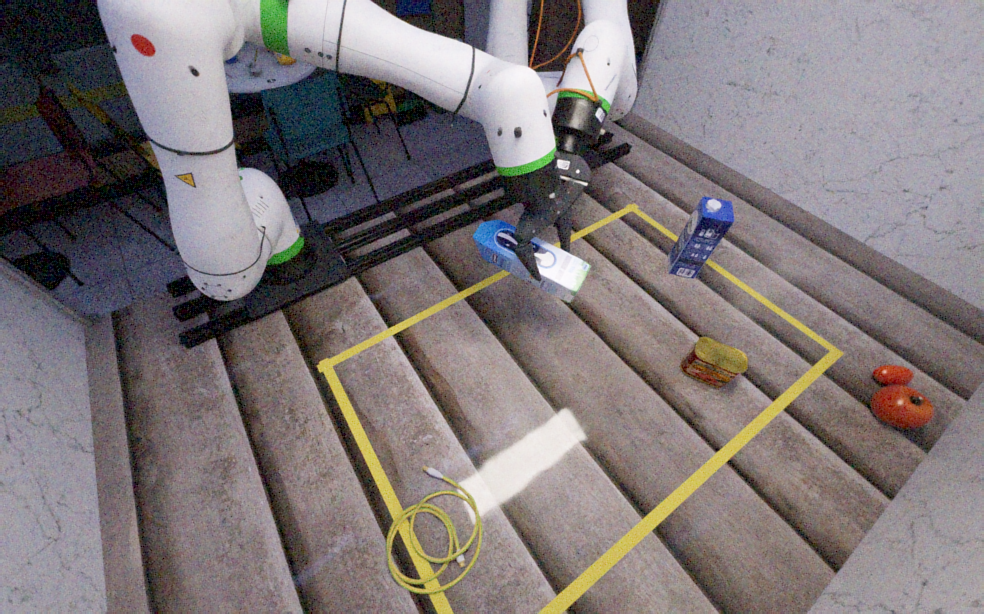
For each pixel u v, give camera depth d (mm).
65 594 556
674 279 1021
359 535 667
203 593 617
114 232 2272
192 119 468
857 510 698
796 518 689
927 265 1018
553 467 736
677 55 1301
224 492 705
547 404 811
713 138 1327
